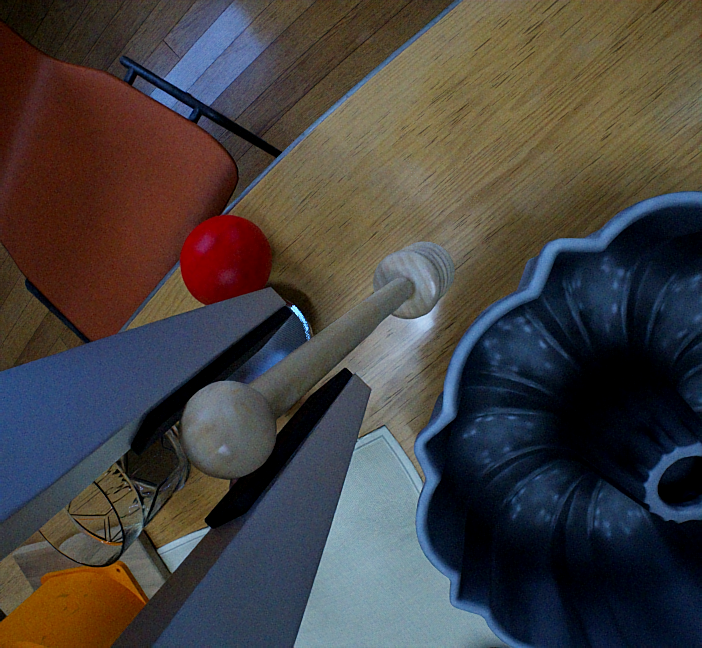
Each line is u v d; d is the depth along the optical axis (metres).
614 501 0.262
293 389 0.059
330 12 0.868
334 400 0.066
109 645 0.300
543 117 0.226
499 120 0.231
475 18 0.219
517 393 0.258
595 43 0.211
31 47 0.533
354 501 0.298
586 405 0.219
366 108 0.243
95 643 0.294
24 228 0.635
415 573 0.304
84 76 0.558
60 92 0.571
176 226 0.577
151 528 0.345
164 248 0.587
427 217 0.251
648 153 0.218
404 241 0.256
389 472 0.288
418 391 0.274
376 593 0.314
